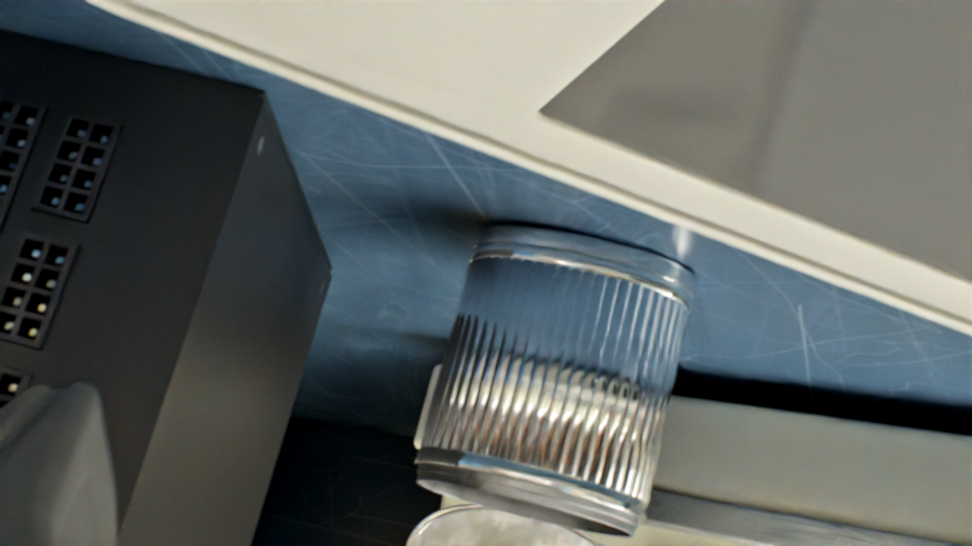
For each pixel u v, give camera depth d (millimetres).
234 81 228
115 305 217
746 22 116
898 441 299
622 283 251
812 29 115
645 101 136
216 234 220
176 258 219
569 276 251
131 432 210
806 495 303
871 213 147
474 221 264
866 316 257
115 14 214
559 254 253
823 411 331
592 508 240
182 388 220
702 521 312
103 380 213
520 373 246
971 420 305
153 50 224
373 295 337
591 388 245
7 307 216
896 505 294
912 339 263
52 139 226
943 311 171
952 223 144
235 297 239
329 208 280
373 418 507
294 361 302
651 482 248
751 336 288
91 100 228
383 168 249
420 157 239
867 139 131
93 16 217
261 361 270
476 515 268
